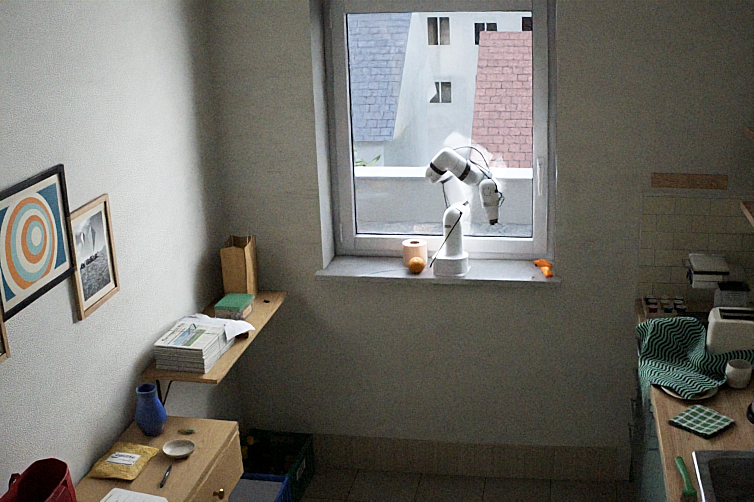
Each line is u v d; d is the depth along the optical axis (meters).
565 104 3.567
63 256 2.643
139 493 2.664
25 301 2.421
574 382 3.941
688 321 3.210
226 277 3.785
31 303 2.484
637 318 3.621
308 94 3.753
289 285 4.048
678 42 3.399
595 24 3.442
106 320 2.947
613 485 4.012
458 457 4.153
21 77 2.382
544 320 3.875
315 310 4.063
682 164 3.550
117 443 2.933
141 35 3.121
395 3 3.744
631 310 3.787
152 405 2.972
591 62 3.493
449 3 3.702
